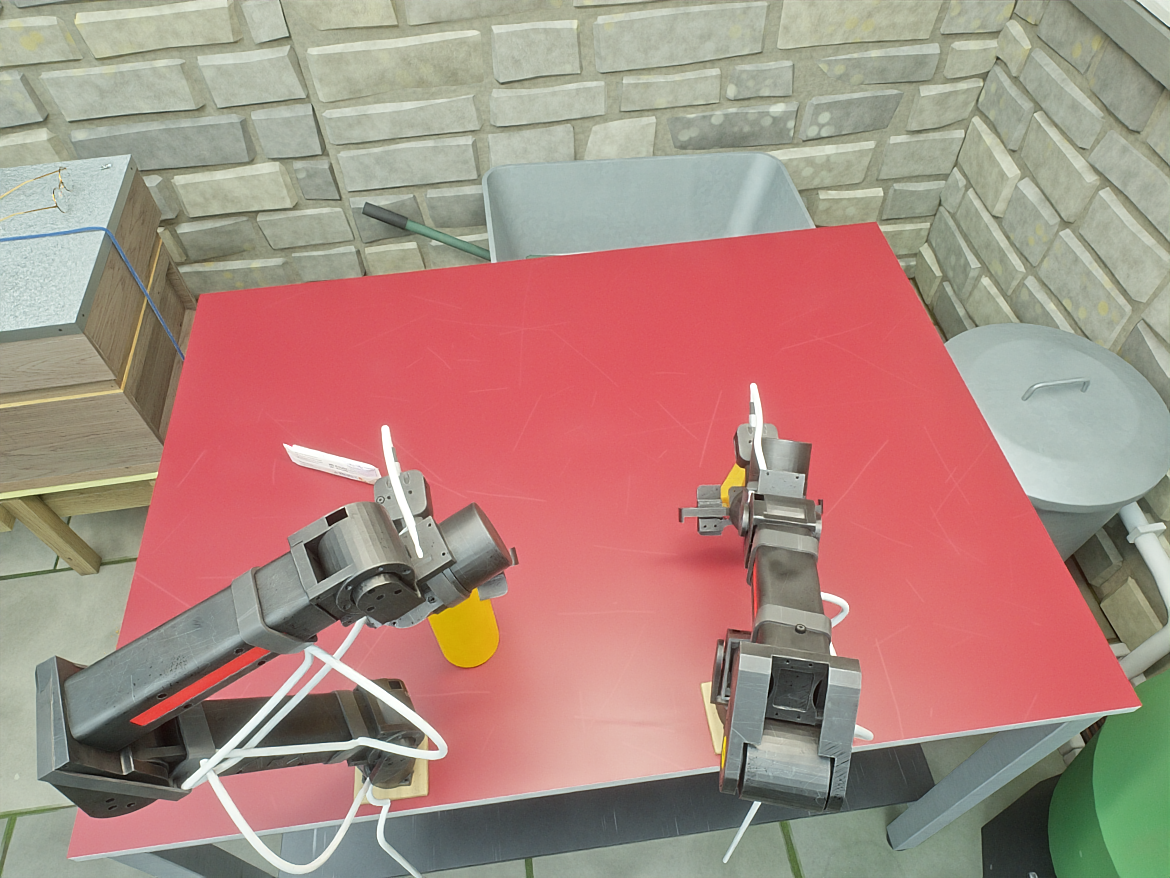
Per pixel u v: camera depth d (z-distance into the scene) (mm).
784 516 761
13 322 1399
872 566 1057
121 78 1794
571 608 1034
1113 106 1671
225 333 1357
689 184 2139
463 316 1364
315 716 755
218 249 2187
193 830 888
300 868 698
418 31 1804
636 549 1083
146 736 628
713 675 877
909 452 1166
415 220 2187
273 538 1111
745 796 590
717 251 1444
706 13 1859
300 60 1816
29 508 1831
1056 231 1924
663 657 991
